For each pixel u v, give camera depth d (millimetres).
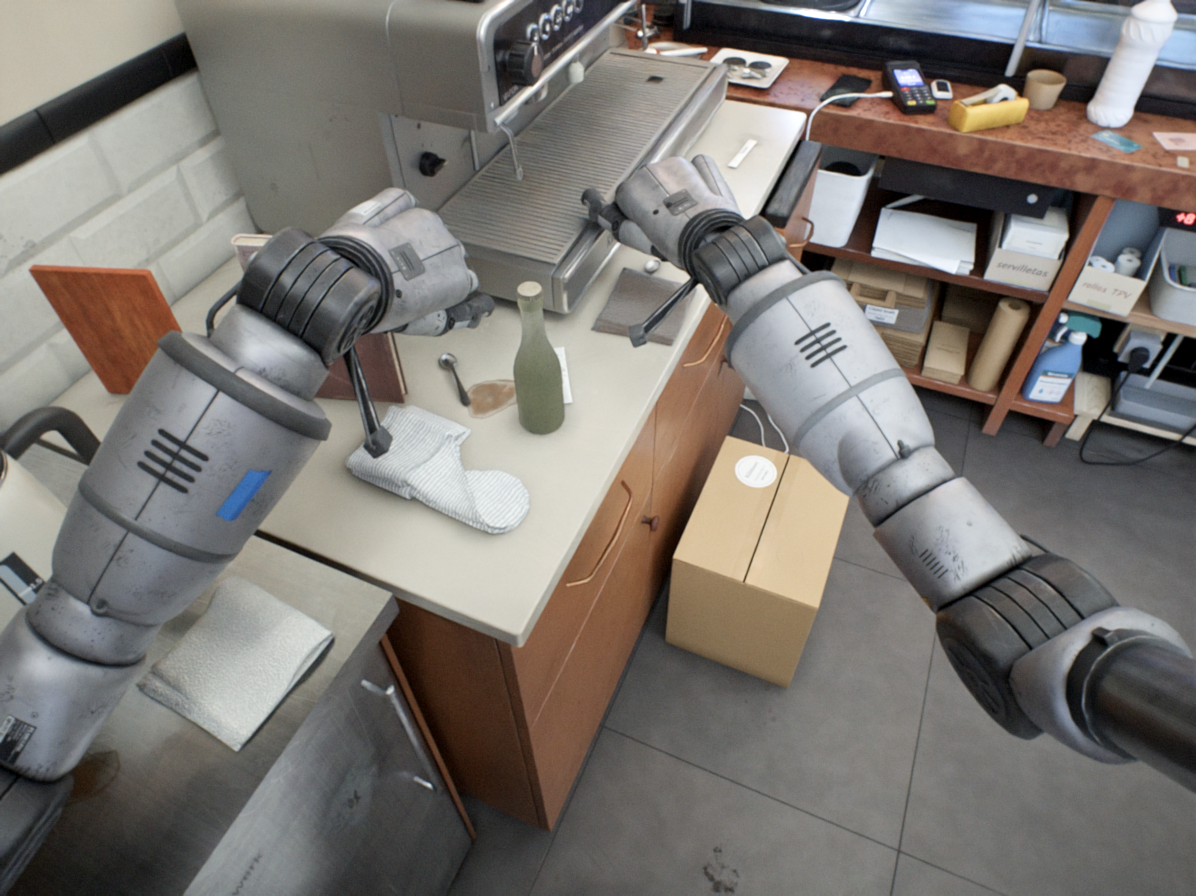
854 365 724
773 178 1415
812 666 1695
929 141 1655
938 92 1719
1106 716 495
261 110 1054
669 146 1287
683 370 1315
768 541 1517
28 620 570
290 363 582
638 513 1311
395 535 890
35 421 706
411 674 1099
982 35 1748
